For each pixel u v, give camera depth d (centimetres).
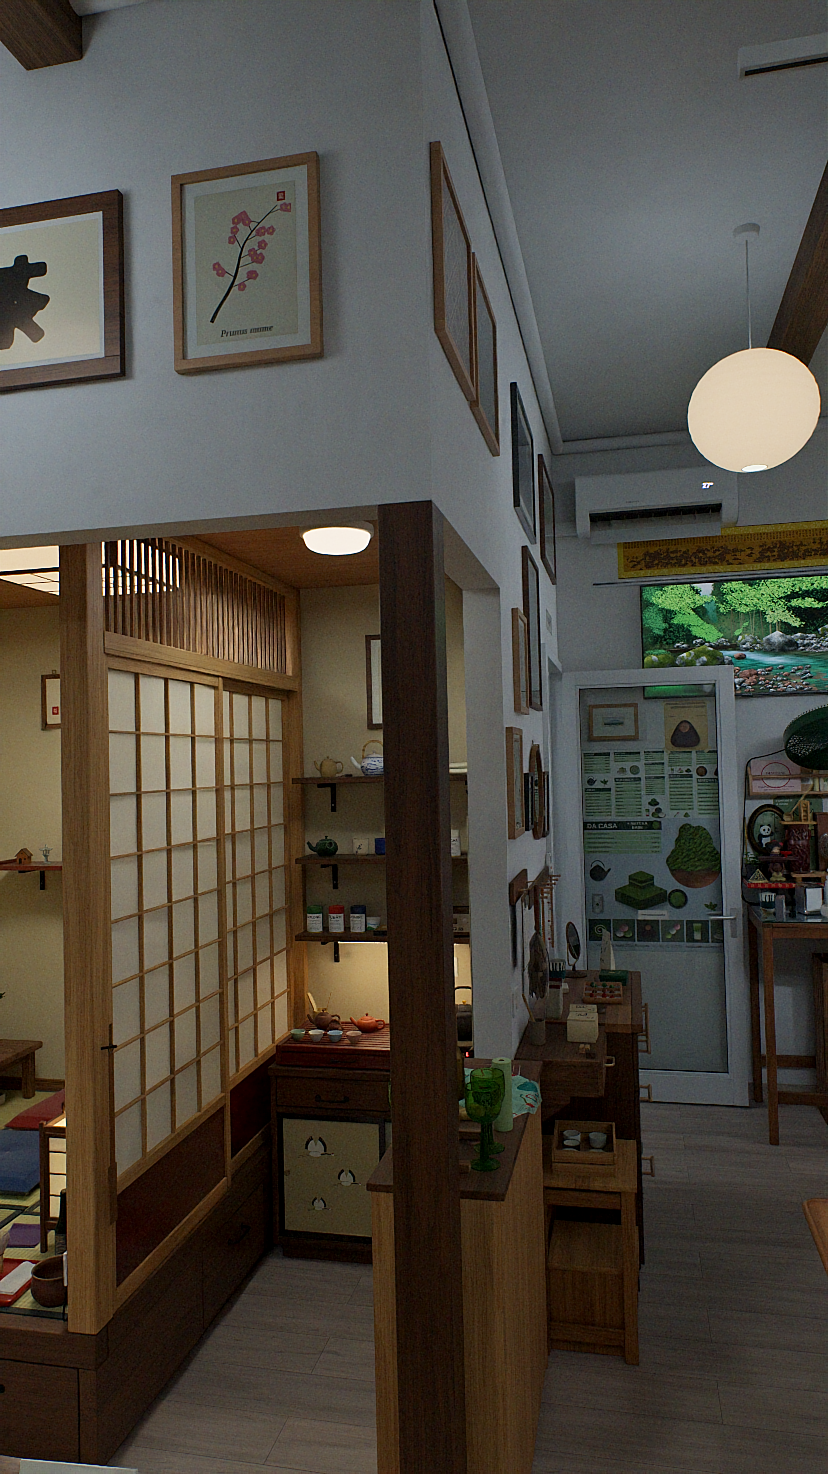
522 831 322.3
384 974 402.1
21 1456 247.3
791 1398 273.2
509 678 319.0
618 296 371.2
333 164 205.9
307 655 413.2
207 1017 319.1
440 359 213.4
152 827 286.6
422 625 199.0
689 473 507.0
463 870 395.8
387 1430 209.6
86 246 216.7
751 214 317.1
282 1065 359.6
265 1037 377.7
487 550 277.2
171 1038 292.7
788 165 291.2
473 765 302.0
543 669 433.6
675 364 436.8
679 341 412.7
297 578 391.0
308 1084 355.7
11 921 441.4
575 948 409.3
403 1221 196.6
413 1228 196.1
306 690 412.9
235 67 211.6
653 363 435.1
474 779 301.8
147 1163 274.0
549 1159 312.1
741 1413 267.5
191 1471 250.5
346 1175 352.7
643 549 531.4
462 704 397.7
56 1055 434.6
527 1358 242.8
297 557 351.7
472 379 245.8
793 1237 364.2
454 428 228.6
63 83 221.0
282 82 209.0
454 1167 200.7
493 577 288.0
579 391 466.1
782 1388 277.7
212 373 210.9
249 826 368.5
